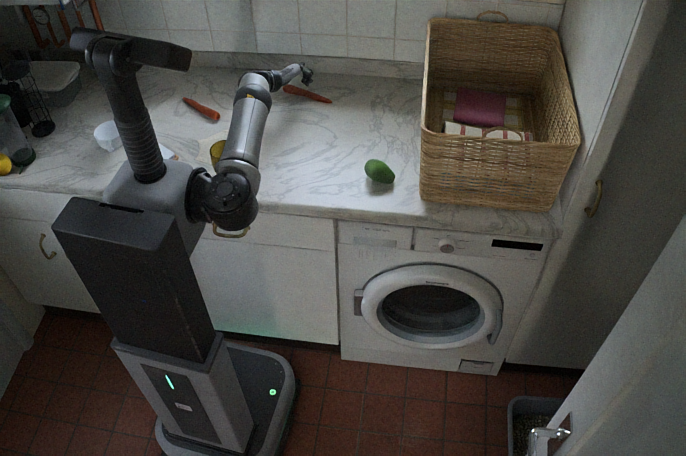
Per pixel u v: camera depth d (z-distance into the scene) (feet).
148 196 3.746
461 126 5.365
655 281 2.344
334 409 7.008
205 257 6.049
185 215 3.929
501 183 4.729
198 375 4.510
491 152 4.481
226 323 7.035
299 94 6.061
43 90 5.952
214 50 6.379
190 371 4.493
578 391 3.189
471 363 6.993
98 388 7.253
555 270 5.355
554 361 6.601
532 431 3.347
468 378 7.199
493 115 5.606
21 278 7.060
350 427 6.852
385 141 5.603
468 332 6.280
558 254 5.179
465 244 5.318
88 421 6.961
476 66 5.843
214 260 6.064
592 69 4.336
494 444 6.632
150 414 7.017
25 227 6.172
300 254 5.758
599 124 4.106
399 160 5.428
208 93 6.203
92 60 3.153
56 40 6.366
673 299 2.147
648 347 2.321
